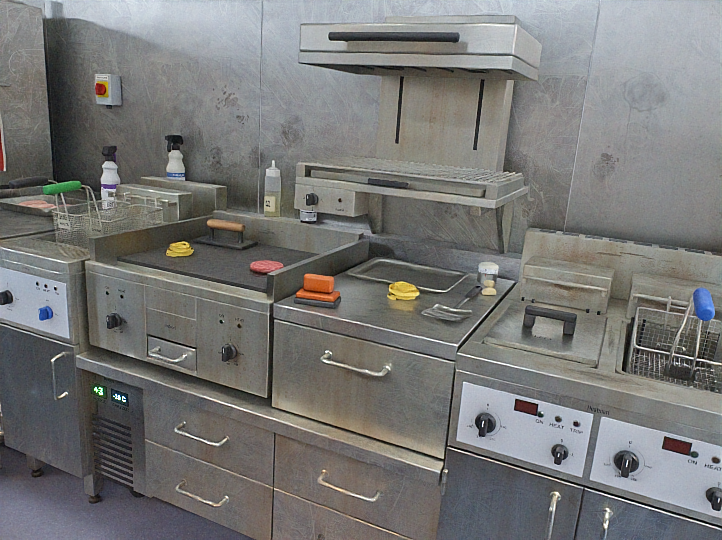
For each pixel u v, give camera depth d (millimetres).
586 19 1794
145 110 2613
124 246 1906
